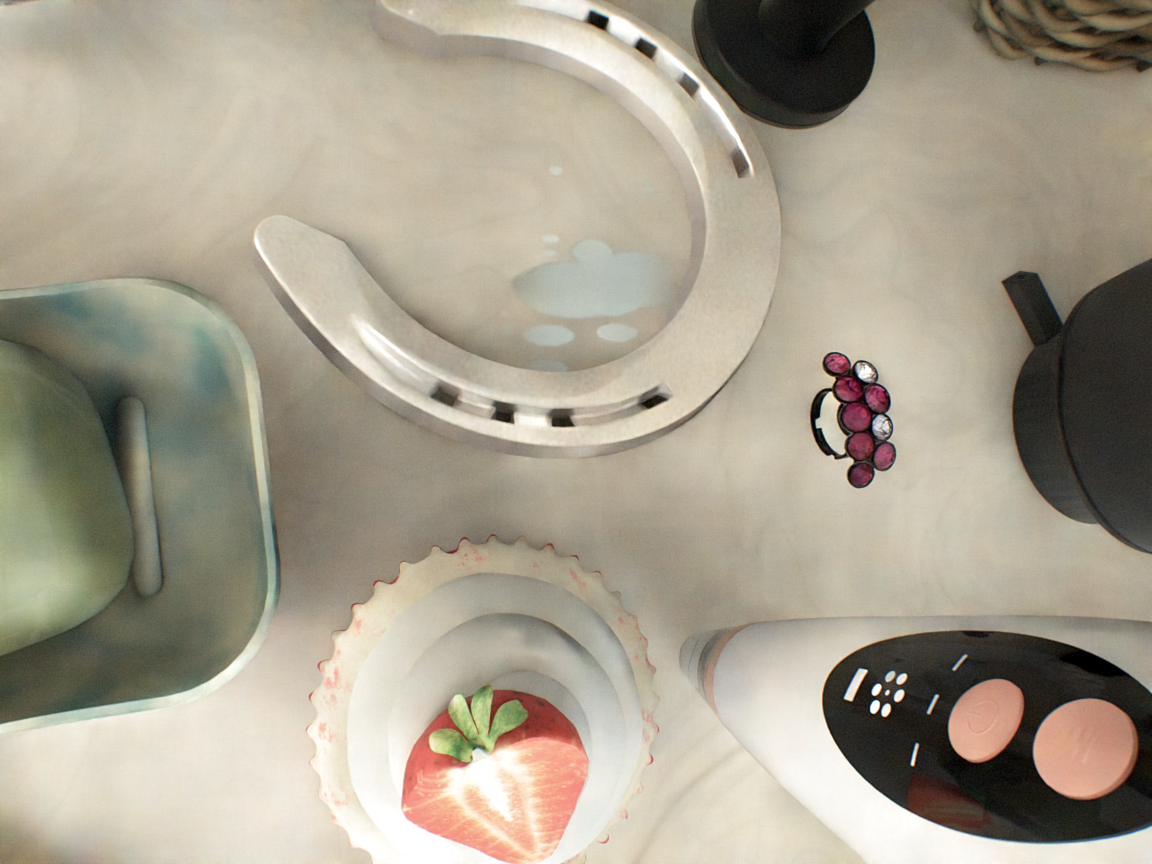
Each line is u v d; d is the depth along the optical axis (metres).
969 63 0.245
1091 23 0.219
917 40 0.240
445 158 0.197
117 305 0.155
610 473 0.196
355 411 0.183
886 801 0.087
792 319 0.215
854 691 0.100
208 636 0.159
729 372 0.196
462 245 0.195
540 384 0.185
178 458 0.166
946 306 0.228
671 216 0.210
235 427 0.165
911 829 0.082
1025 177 0.243
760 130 0.221
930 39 0.242
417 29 0.191
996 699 0.076
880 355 0.220
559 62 0.204
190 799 0.163
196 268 0.178
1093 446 0.187
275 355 0.180
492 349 0.193
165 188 0.179
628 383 0.189
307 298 0.173
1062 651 0.075
